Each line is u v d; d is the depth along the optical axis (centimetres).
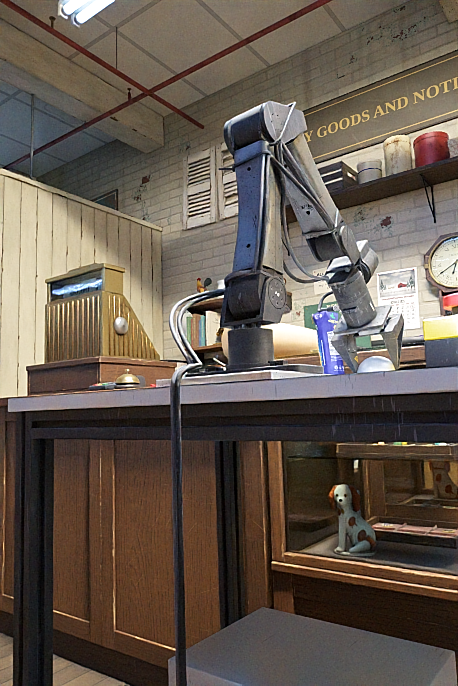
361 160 349.6
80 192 526.3
